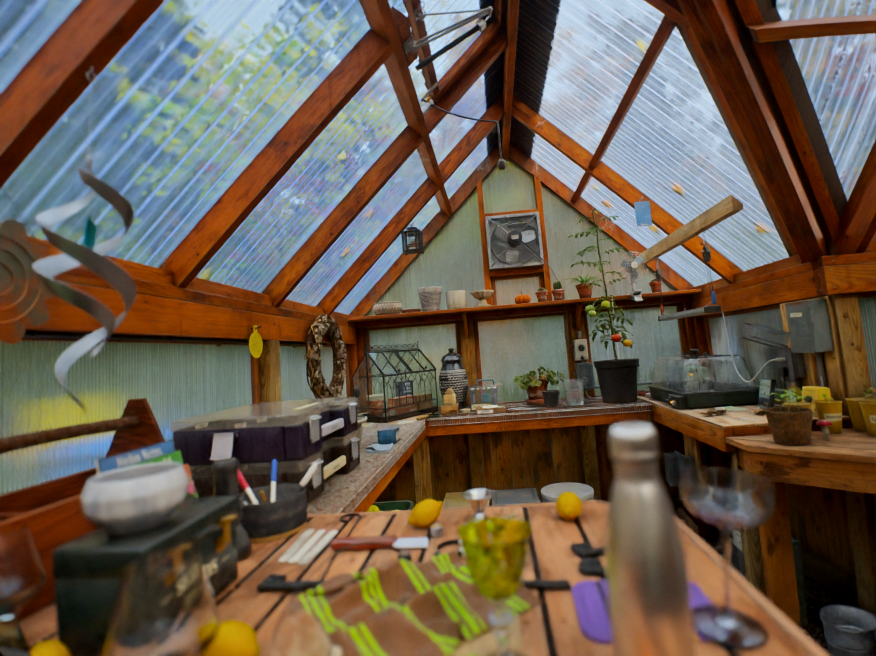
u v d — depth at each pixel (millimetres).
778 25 1271
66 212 739
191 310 1386
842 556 1840
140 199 1131
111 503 566
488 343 3074
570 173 2928
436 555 761
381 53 1354
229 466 822
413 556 776
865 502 1599
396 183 2336
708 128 1726
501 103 2584
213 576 670
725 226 2194
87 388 1079
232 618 618
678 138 1899
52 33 746
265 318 1846
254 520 885
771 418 1491
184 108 1058
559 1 1732
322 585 662
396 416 2517
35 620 628
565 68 2071
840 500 1836
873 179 1568
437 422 2517
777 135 1461
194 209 1323
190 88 1045
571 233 3102
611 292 3042
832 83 1443
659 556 384
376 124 1801
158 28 896
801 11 1320
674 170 2104
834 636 1412
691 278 2934
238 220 1351
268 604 649
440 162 2587
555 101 2339
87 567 546
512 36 1922
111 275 696
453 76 1915
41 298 838
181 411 1401
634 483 406
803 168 1584
